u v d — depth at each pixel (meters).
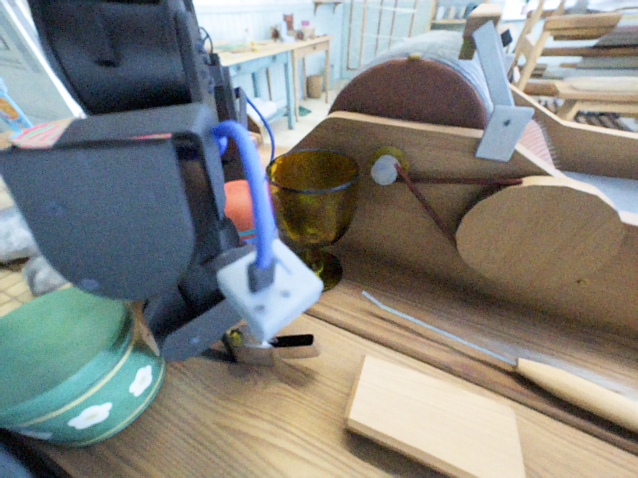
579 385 0.224
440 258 0.317
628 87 1.521
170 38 0.143
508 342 0.274
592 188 0.208
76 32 0.137
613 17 1.640
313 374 0.253
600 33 2.032
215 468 0.203
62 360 0.177
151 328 0.185
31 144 0.615
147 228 0.116
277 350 0.236
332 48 4.229
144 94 0.154
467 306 0.307
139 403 0.223
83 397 0.181
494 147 0.220
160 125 0.119
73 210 0.109
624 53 1.846
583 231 0.218
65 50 0.138
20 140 0.626
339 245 0.379
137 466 0.205
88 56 0.140
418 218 0.298
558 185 0.206
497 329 0.285
